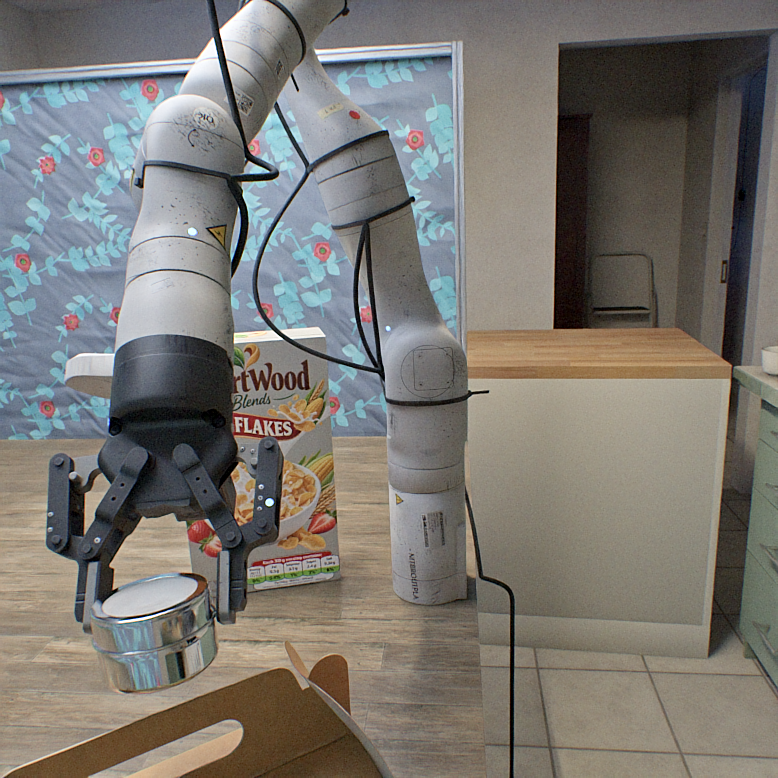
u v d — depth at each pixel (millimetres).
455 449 793
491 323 3293
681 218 4547
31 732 647
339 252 1385
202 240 465
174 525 1079
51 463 415
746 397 3274
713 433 1980
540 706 1980
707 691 2013
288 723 429
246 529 402
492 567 2200
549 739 1856
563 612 2197
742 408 3323
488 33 2986
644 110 4415
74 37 3179
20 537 1060
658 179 4507
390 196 730
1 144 1397
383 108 1310
